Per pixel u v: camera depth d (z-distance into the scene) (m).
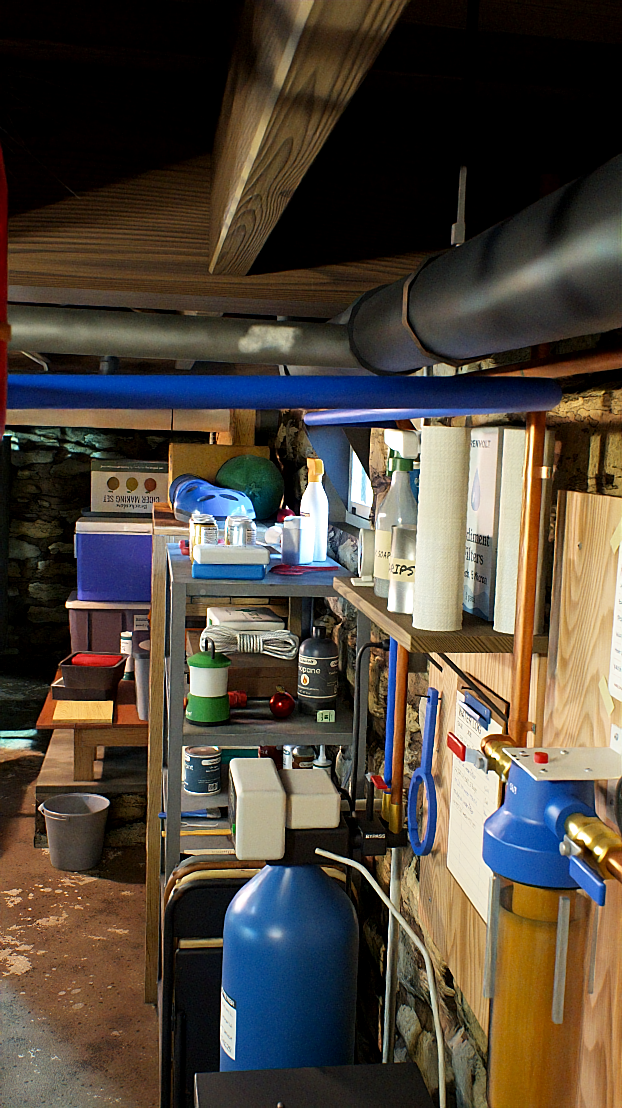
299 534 2.844
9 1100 3.016
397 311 0.943
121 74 1.325
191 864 2.465
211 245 1.300
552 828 1.021
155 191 1.342
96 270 1.342
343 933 1.925
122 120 1.327
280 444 4.657
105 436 8.942
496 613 1.359
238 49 0.921
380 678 2.604
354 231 1.384
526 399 0.714
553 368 1.068
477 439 1.473
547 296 0.607
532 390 0.713
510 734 1.277
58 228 1.330
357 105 1.367
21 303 2.504
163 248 1.351
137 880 4.537
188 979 2.366
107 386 0.671
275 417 4.987
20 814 5.267
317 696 2.698
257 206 0.957
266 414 4.987
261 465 3.857
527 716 1.274
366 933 2.692
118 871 4.623
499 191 1.406
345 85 0.624
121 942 3.978
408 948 2.276
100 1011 3.498
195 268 1.360
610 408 1.319
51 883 4.475
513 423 1.695
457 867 1.636
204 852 2.706
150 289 1.363
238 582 2.486
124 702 5.255
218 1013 2.376
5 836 4.974
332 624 3.376
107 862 4.716
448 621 1.342
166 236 1.350
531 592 1.254
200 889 2.377
